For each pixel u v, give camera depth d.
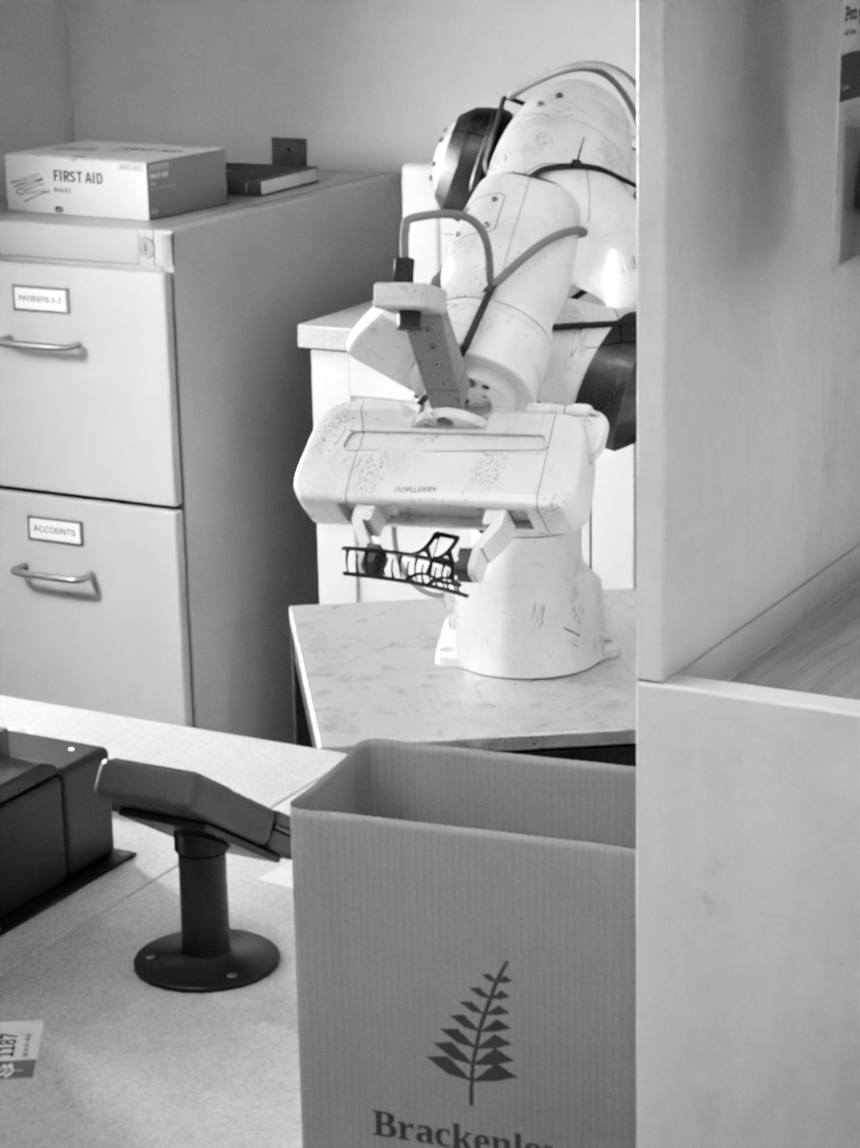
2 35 3.856
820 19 1.233
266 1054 1.705
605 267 1.982
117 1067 1.691
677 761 1.163
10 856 1.918
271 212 3.469
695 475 1.161
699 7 1.105
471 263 1.767
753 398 1.212
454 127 2.204
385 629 2.741
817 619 1.315
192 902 1.817
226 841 1.788
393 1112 1.438
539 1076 1.399
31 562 3.489
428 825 1.382
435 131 3.736
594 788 1.471
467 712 2.478
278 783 2.191
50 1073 1.685
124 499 3.387
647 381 1.123
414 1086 1.429
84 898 1.962
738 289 1.181
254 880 1.989
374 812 1.526
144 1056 1.706
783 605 1.280
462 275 1.767
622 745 2.432
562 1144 1.405
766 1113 1.187
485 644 2.583
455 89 3.704
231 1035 1.733
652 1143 1.221
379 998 1.422
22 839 1.929
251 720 3.573
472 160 2.176
